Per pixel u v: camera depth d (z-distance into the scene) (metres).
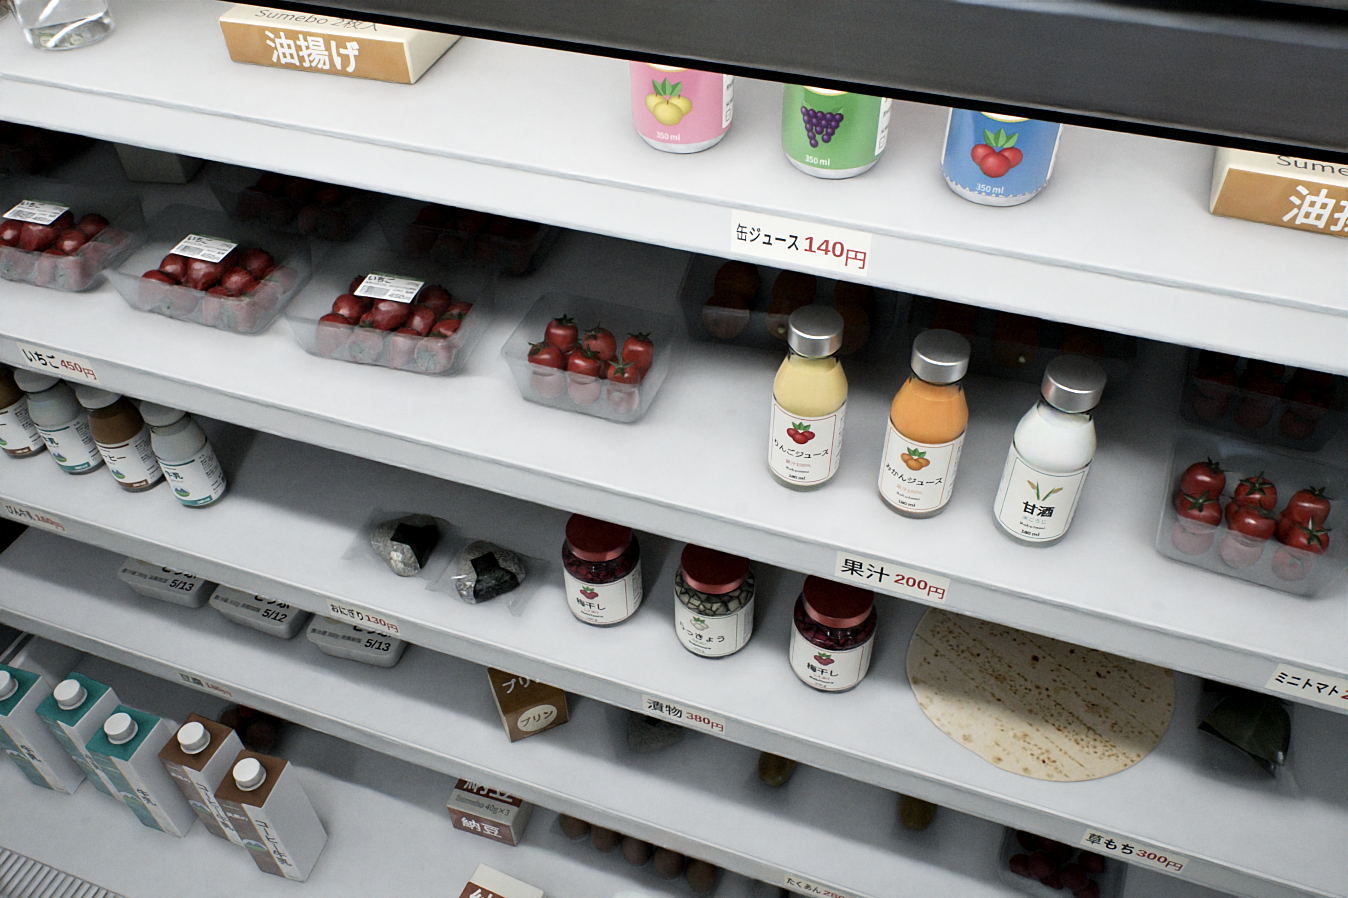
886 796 1.290
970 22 0.277
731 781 1.307
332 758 1.652
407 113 0.746
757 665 1.090
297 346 1.016
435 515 1.241
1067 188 0.664
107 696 1.493
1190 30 0.261
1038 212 0.646
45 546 1.591
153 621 1.491
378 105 0.755
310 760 1.650
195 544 1.217
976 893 1.206
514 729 1.328
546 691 1.328
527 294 1.067
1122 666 1.079
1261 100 0.266
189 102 0.763
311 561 1.196
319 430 0.959
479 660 1.140
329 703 1.394
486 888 1.436
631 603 1.115
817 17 0.290
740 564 1.036
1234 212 0.632
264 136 0.747
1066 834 0.984
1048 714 1.042
